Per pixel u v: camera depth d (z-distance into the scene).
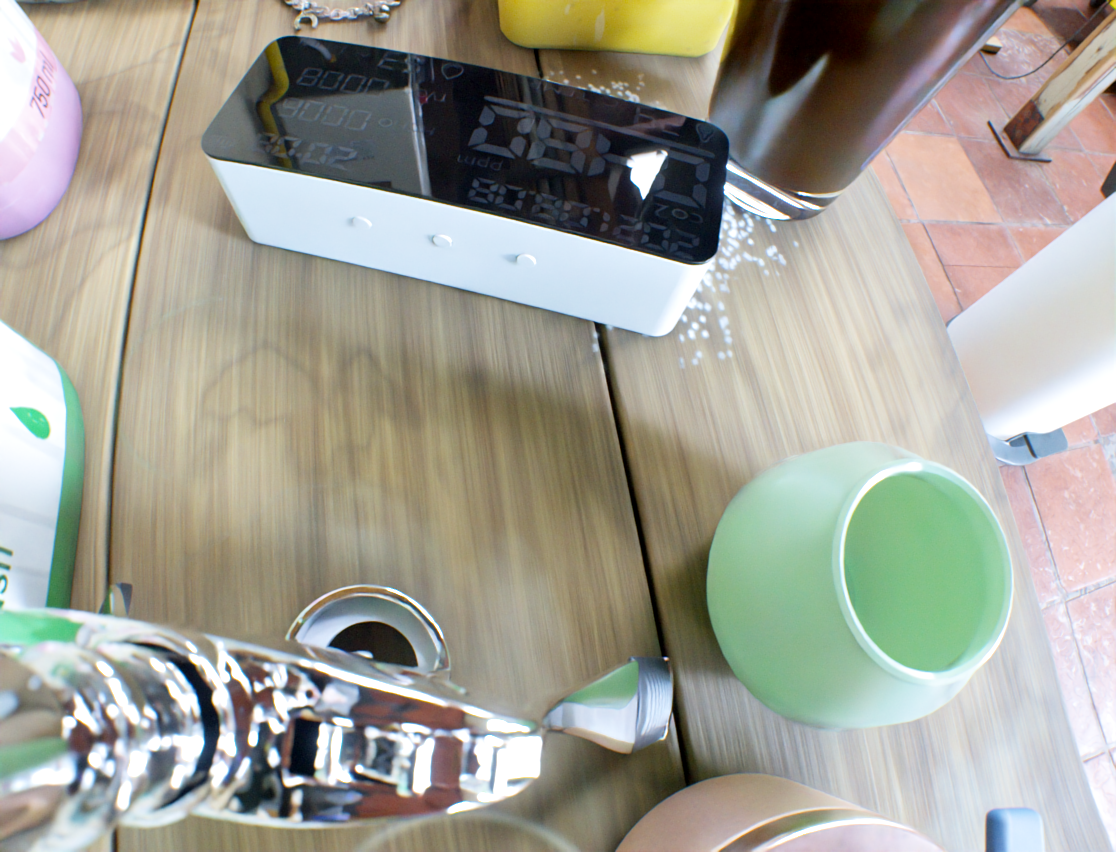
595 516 0.173
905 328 0.213
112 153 0.200
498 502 0.171
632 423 0.185
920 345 0.211
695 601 0.168
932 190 1.321
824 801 0.110
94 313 0.176
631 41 0.238
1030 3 1.804
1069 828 0.153
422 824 0.138
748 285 0.210
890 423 0.197
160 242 0.188
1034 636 0.175
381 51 0.171
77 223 0.187
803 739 0.157
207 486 0.162
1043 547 1.015
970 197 1.336
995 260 1.269
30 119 0.166
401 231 0.169
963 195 1.334
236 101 0.158
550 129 0.166
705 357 0.197
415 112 0.163
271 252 0.191
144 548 0.153
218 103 0.213
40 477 0.132
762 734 0.156
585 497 0.175
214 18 0.232
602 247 0.157
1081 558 1.017
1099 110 1.631
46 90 0.175
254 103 0.158
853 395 0.199
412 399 0.179
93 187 0.193
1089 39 1.168
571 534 0.171
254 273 0.188
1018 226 1.333
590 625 0.162
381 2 0.240
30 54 0.168
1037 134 1.366
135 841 0.125
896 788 0.153
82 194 0.191
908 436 0.196
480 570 0.164
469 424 0.179
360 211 0.163
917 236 1.253
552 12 0.221
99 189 0.193
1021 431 1.018
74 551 0.145
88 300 0.177
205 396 0.171
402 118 0.161
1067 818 0.154
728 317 0.204
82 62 0.216
